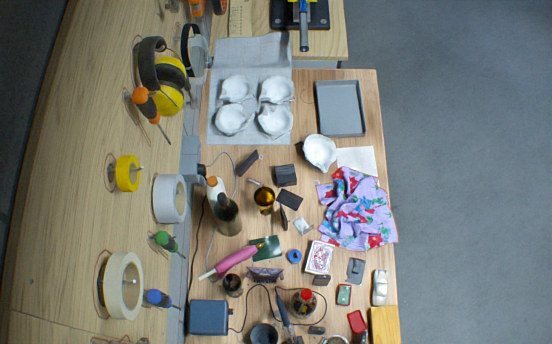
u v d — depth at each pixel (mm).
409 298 2401
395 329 1449
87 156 685
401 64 3011
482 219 2578
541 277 2430
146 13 981
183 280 1492
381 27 3139
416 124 2827
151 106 880
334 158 1696
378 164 1728
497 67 3018
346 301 1514
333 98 1839
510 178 2682
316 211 1654
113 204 801
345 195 1659
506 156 2742
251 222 1637
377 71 2985
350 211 1610
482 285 2422
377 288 1497
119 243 829
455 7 3236
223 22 2067
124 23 838
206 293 1535
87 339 655
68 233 613
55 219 574
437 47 3076
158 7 1079
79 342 625
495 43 3106
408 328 2336
